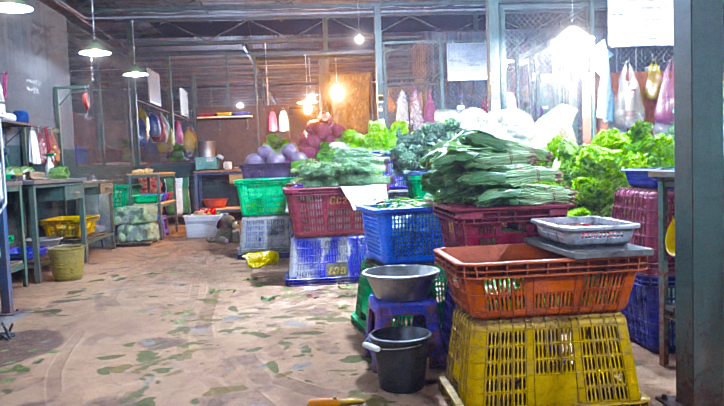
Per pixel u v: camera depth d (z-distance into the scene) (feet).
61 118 23.907
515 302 6.747
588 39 20.842
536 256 7.819
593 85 21.828
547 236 7.393
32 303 13.979
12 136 19.871
